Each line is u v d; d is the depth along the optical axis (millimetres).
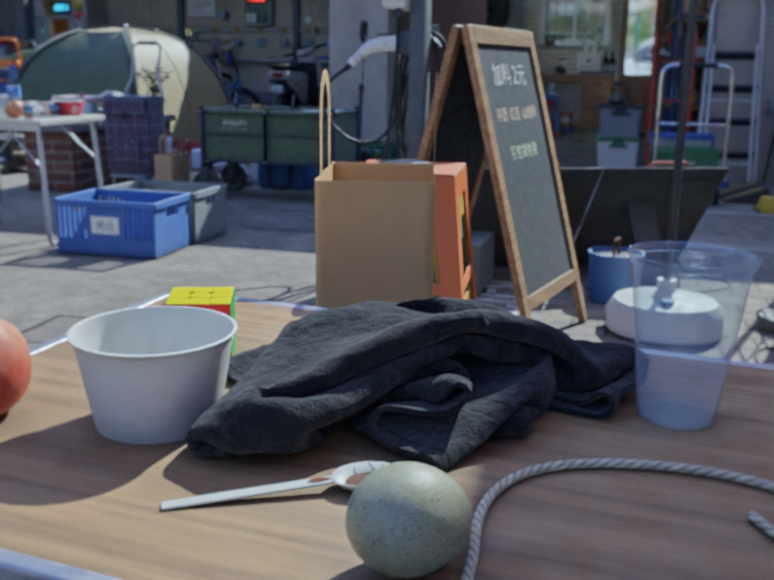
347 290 1095
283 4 12883
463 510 468
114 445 623
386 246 1080
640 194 3574
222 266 3698
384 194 1065
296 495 560
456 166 2289
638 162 6729
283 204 5370
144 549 496
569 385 713
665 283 2820
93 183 5899
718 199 5597
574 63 11909
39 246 4035
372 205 1068
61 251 3891
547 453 625
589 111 11458
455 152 2779
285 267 3699
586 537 519
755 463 617
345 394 617
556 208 2876
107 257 3832
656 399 727
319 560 490
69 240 3869
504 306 3150
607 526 531
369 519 445
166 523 524
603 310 3120
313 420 593
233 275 3544
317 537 512
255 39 13103
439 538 449
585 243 3776
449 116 2633
